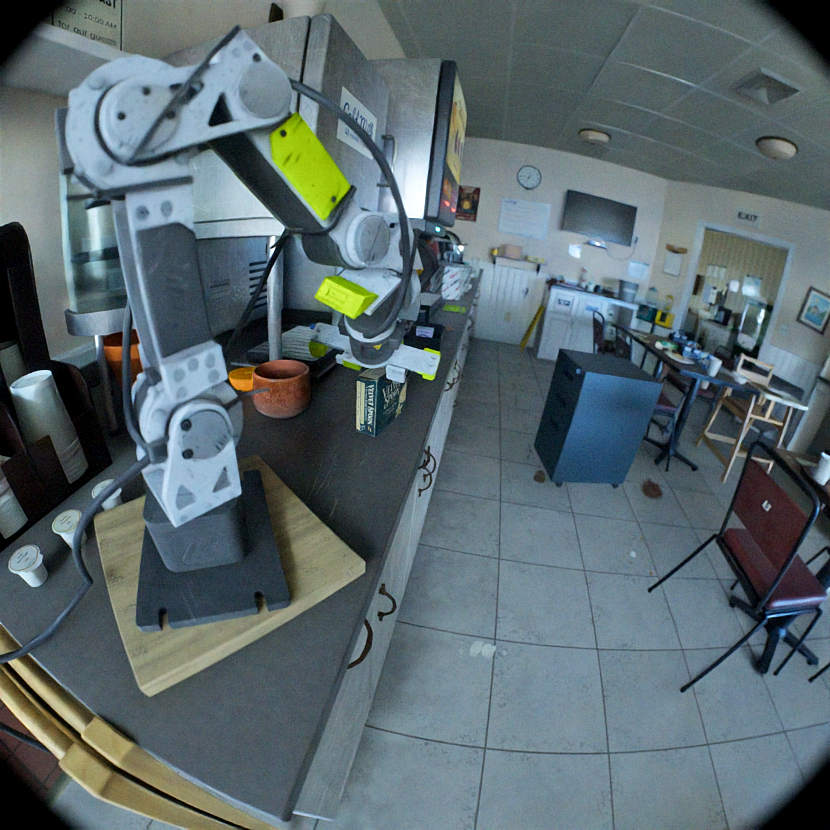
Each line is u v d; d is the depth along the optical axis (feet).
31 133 0.937
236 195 1.623
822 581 2.576
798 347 8.205
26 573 0.624
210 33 1.689
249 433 1.618
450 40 5.008
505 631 3.730
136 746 0.436
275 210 0.847
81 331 1.206
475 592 4.244
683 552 4.872
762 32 2.144
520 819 1.823
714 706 2.499
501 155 11.976
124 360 0.682
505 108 8.346
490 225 13.356
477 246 13.843
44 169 1.100
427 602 4.060
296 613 0.839
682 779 1.878
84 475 1.120
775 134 4.325
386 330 1.233
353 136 1.820
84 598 0.700
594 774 2.125
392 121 2.412
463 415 8.671
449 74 2.147
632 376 5.455
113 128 0.344
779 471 7.466
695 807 1.599
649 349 7.417
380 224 0.918
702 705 2.550
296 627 0.817
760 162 5.864
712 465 7.534
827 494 2.343
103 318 1.219
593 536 5.255
